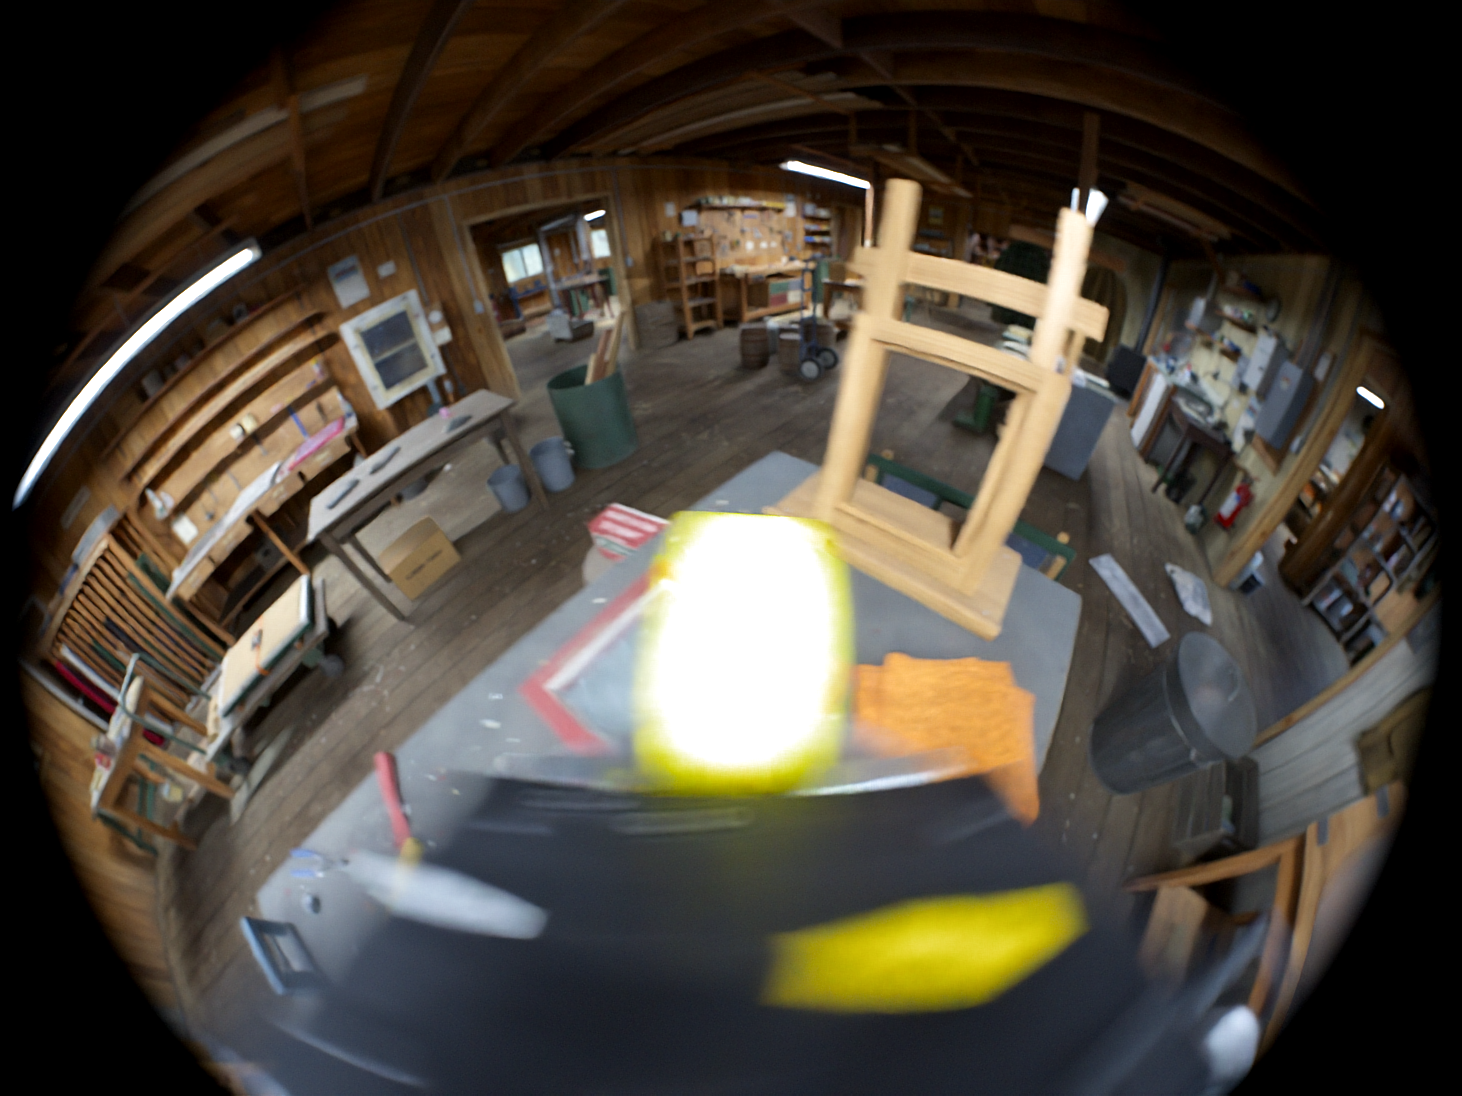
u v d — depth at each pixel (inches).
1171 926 17.13
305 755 48.93
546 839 2.07
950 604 22.60
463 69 22.79
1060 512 79.42
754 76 43.50
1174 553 67.14
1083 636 56.58
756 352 139.14
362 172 42.61
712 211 157.62
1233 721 20.19
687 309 170.88
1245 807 21.42
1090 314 12.20
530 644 24.50
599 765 3.28
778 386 130.77
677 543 29.70
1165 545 69.31
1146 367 104.61
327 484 99.49
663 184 130.30
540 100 48.57
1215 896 18.91
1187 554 66.31
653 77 49.52
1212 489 67.16
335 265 62.18
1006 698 18.26
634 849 2.07
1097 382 71.64
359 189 50.92
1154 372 94.06
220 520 61.39
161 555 42.99
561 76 39.14
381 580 81.38
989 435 104.59
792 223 198.73
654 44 30.25
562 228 285.43
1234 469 54.98
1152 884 23.20
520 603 72.24
